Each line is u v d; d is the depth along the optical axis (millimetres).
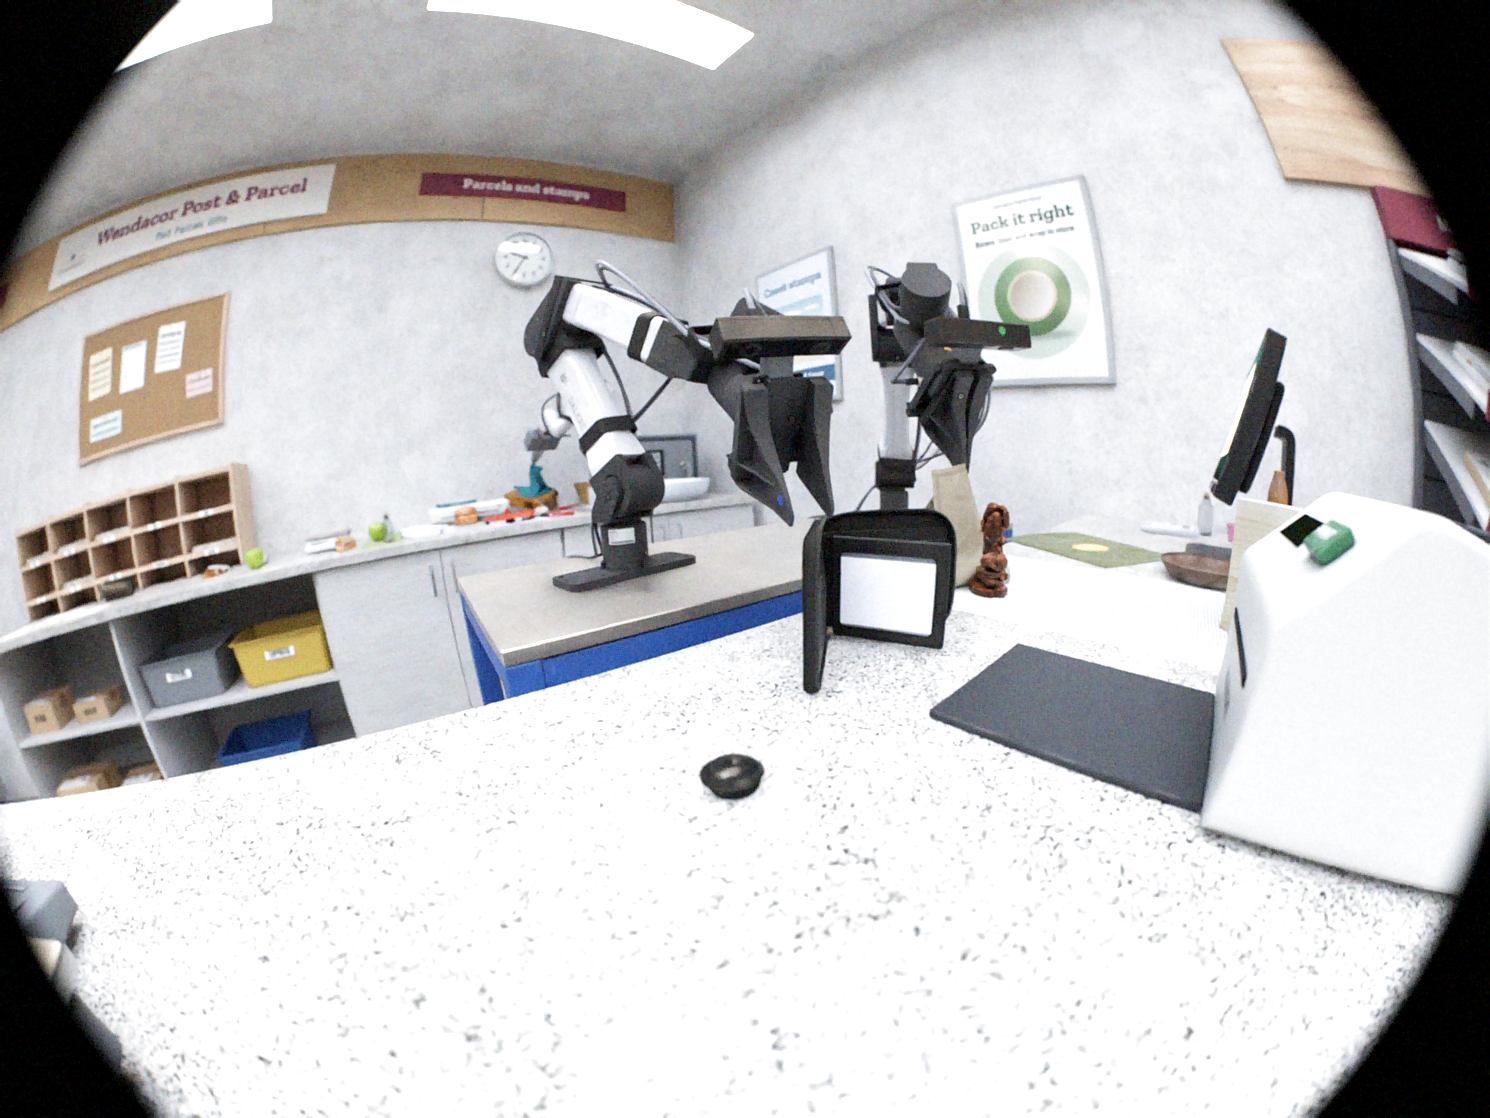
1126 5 397
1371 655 66
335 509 1652
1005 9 700
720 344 368
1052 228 968
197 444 1177
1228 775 117
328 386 1531
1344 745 73
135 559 914
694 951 130
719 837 186
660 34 1067
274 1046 54
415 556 1410
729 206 2015
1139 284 844
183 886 93
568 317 580
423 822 183
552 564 750
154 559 1061
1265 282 552
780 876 163
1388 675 58
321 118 929
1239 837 109
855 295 1606
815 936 134
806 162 1589
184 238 829
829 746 249
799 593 598
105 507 843
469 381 1924
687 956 128
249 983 71
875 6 889
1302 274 452
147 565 957
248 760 1114
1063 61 685
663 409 2552
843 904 146
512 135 1575
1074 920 115
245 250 1091
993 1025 88
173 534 1143
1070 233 933
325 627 1254
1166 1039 57
